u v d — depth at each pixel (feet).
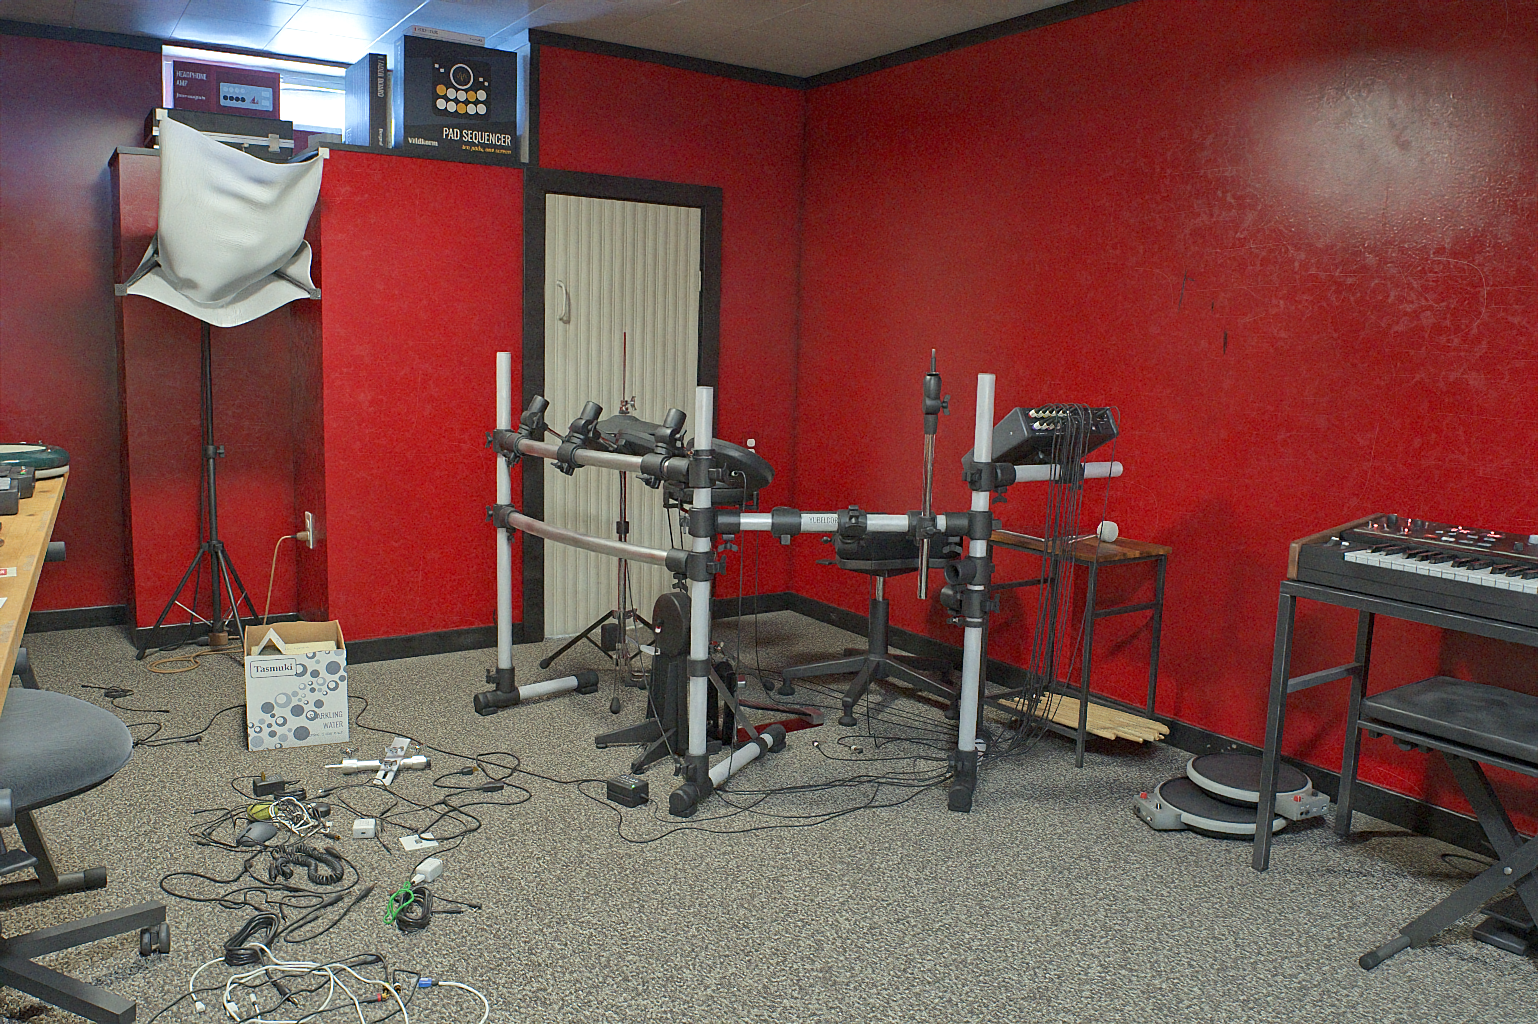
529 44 12.083
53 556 6.508
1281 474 9.097
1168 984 6.204
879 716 10.735
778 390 14.453
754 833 8.072
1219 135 9.377
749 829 8.108
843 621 13.994
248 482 12.542
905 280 12.751
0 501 6.692
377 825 7.767
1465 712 6.064
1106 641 10.674
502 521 10.161
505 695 10.520
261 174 9.904
